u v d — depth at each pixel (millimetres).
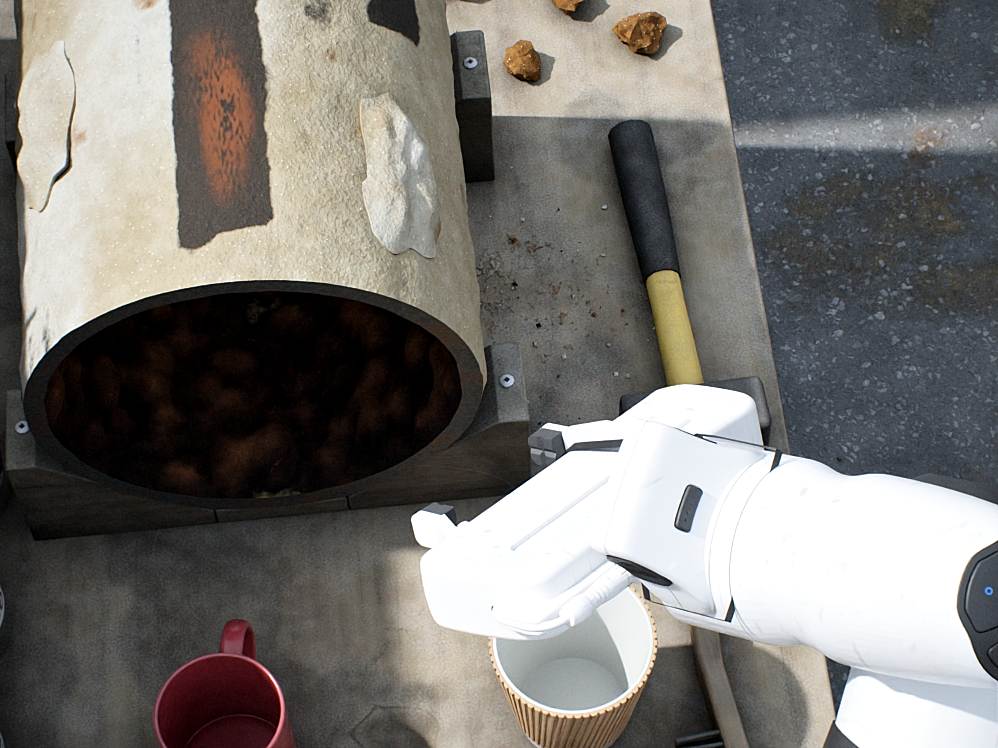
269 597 1700
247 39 1543
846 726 1182
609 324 1800
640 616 1576
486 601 1178
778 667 1667
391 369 1696
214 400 1715
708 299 1808
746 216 1843
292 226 1478
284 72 1535
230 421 1715
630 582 1180
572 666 1667
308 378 1725
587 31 1929
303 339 1746
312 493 1692
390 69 1581
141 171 1505
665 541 1137
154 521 1716
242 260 1462
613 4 1941
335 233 1485
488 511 1231
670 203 1850
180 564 1714
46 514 1692
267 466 1701
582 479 1242
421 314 1507
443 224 1563
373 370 1699
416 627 1687
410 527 1724
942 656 1081
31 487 1657
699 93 1898
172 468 1672
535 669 1663
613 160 1852
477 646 1679
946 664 1084
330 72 1547
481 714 1655
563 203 1852
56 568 1714
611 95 1899
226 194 1486
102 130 1534
